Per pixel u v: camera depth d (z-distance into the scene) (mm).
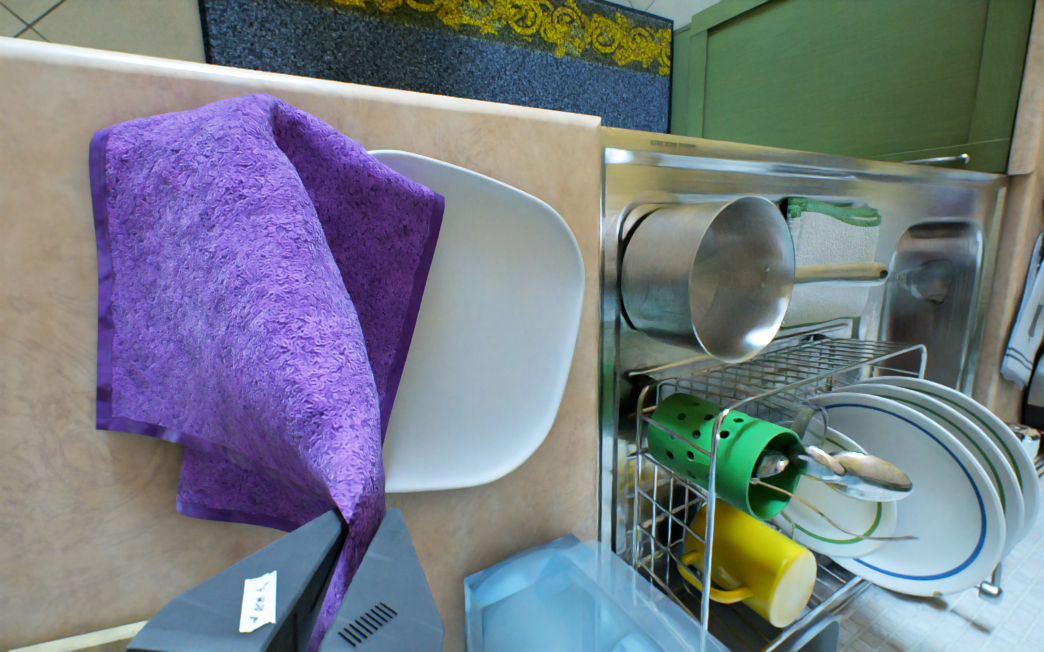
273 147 186
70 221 196
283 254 169
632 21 1399
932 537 428
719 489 365
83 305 202
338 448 144
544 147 307
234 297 169
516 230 294
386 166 235
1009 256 855
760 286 430
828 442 455
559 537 367
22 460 200
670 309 364
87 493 213
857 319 645
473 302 288
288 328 159
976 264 863
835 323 622
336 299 175
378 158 240
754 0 1218
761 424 364
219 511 219
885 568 460
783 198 513
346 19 1016
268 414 161
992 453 412
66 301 199
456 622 329
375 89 252
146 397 205
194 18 890
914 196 672
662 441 412
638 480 434
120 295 200
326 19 997
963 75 887
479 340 294
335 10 1003
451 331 283
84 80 192
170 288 191
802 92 1146
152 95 203
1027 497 430
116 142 189
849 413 476
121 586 225
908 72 960
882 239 642
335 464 142
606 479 437
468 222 277
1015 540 404
